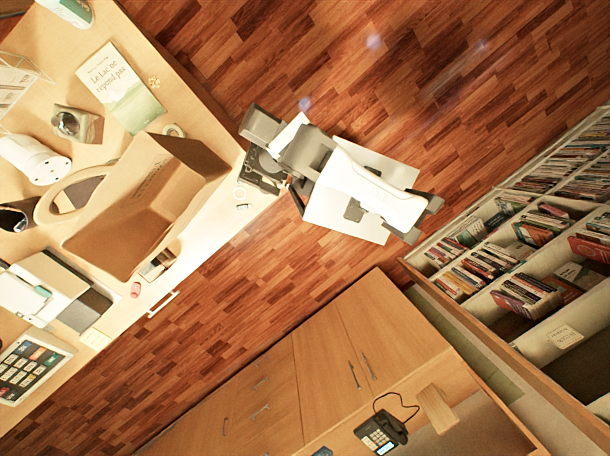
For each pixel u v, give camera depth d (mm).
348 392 1260
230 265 1818
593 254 1193
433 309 1722
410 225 395
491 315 1377
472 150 1746
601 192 1314
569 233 1255
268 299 1951
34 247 733
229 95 1462
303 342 1776
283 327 2056
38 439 2142
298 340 1830
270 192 528
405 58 1506
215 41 1369
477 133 1710
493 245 1506
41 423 2089
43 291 660
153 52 614
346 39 1438
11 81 551
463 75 1576
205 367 2098
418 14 1439
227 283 1863
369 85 1532
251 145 492
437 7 1438
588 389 990
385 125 1621
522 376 1126
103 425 2175
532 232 1418
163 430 2151
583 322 1060
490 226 1780
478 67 1571
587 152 1550
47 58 594
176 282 823
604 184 1330
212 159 604
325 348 1590
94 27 585
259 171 491
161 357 2012
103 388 2046
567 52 1604
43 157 592
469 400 1216
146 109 634
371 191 375
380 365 1252
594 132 1621
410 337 1256
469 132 1701
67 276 730
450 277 1544
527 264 1289
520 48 1563
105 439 2232
